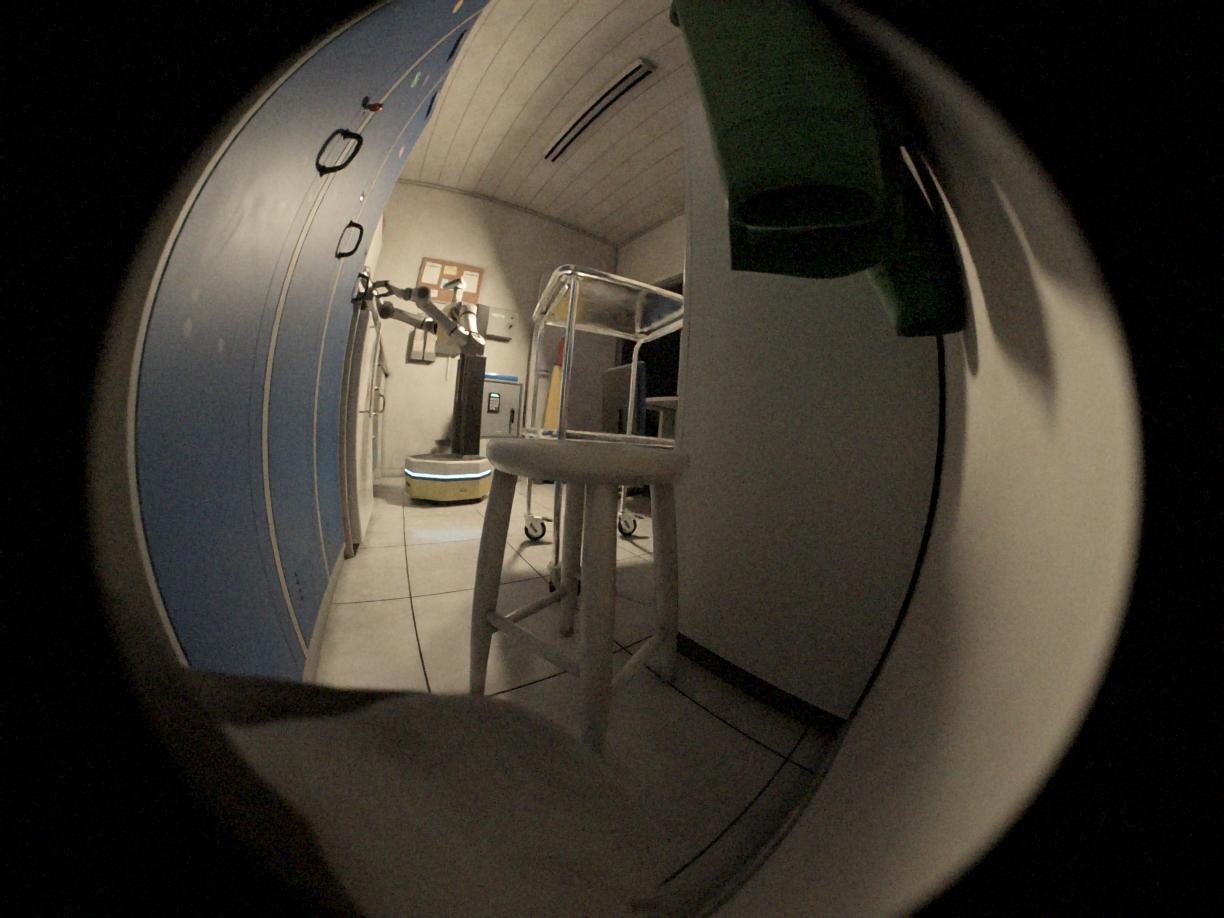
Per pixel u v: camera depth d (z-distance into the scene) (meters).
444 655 0.510
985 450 0.094
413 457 1.645
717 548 0.533
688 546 0.587
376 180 0.419
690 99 1.026
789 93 0.053
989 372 0.081
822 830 0.083
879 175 0.055
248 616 0.164
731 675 0.502
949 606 0.108
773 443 0.447
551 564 0.774
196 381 0.091
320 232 0.268
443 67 0.271
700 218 0.512
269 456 0.273
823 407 0.379
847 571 0.349
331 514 0.639
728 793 0.264
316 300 0.365
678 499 0.607
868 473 0.330
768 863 0.108
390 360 2.113
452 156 1.524
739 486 0.498
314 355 0.429
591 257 3.098
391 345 2.090
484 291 2.489
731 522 0.511
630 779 0.301
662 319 1.034
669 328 1.051
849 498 0.352
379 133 0.261
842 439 0.359
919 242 0.115
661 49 0.609
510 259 2.559
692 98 1.014
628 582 0.955
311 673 0.308
